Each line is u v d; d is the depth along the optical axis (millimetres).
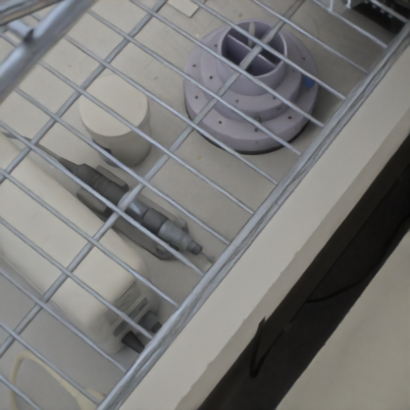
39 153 517
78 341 882
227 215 920
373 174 808
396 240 1775
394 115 697
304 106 908
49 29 154
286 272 687
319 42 535
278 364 1702
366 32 536
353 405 853
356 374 863
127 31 995
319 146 489
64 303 704
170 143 949
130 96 858
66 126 522
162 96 967
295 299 1177
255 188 929
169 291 896
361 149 688
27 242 499
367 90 523
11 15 139
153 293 813
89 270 702
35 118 963
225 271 493
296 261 700
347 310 1732
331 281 1752
